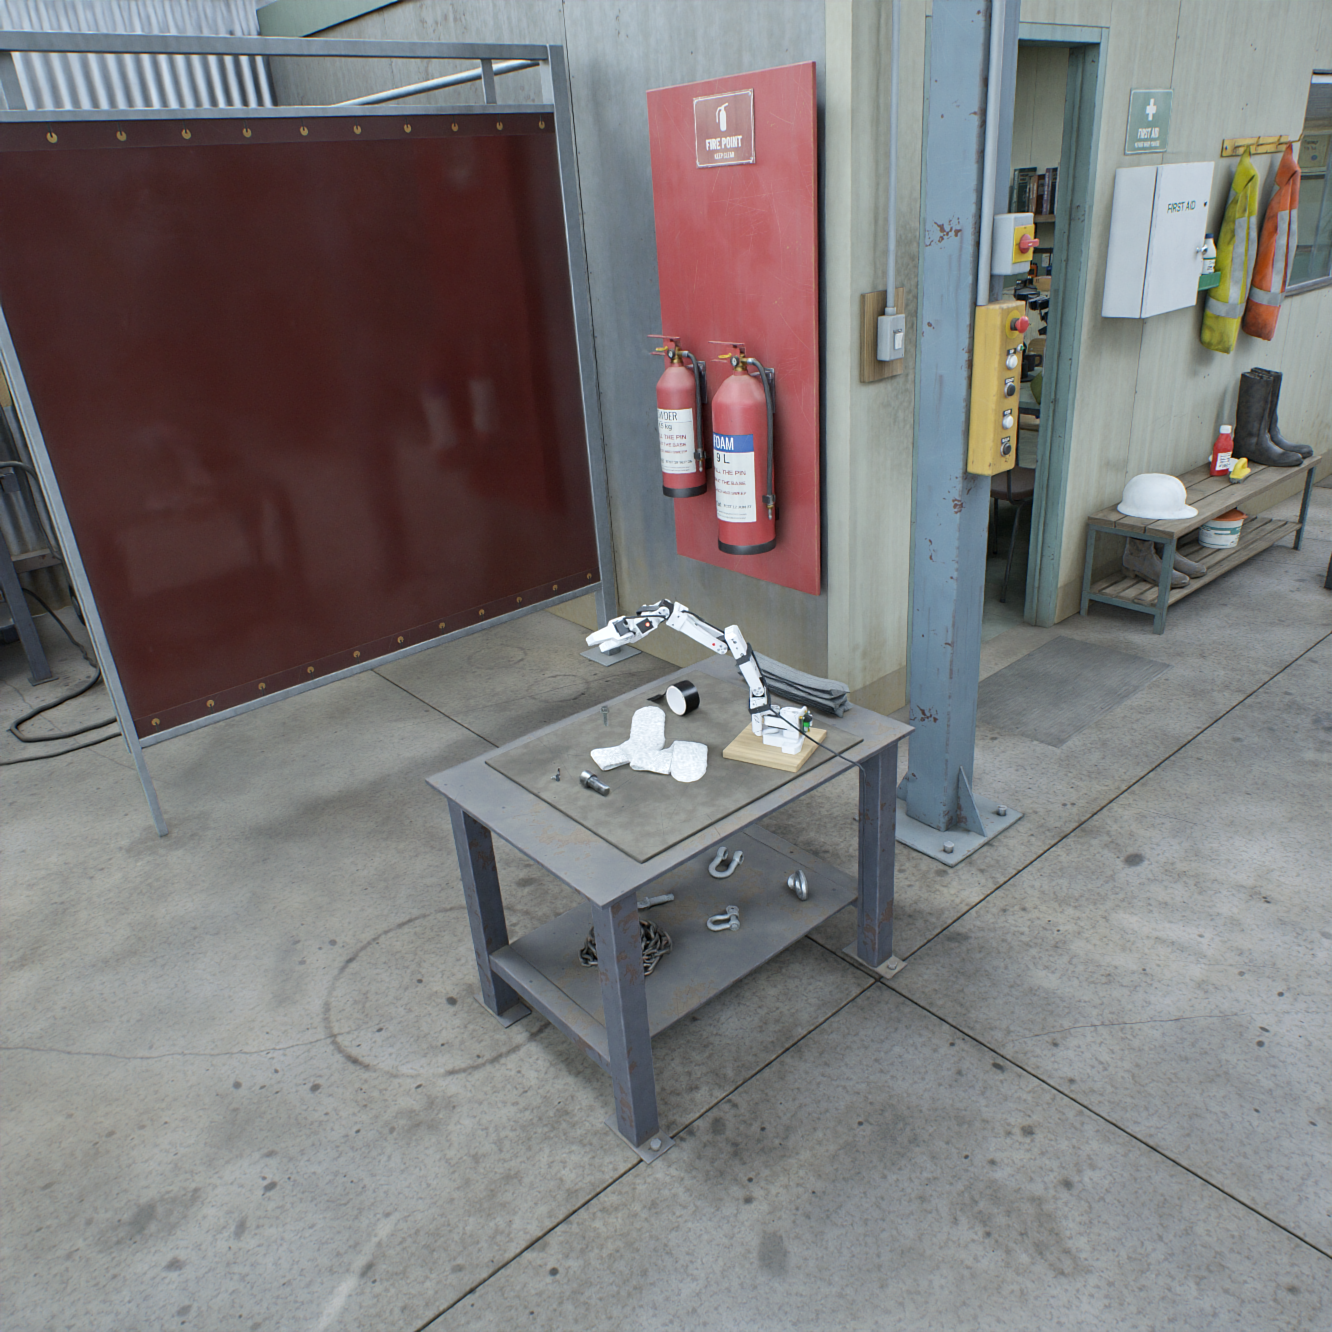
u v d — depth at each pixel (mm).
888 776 2226
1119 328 3853
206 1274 1838
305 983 2519
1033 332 7058
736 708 2324
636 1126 1988
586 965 2205
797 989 2385
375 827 3136
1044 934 2497
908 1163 1946
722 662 2572
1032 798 3035
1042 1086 2087
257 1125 2133
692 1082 2158
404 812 3203
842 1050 2209
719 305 3160
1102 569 4292
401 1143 2067
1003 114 2202
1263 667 3695
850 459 3060
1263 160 4227
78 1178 2043
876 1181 1916
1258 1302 1667
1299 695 3490
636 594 4103
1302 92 4286
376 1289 1791
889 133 2793
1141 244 3565
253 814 3253
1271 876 2637
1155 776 3097
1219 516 4459
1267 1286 1690
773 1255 1798
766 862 2534
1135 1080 2085
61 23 4535
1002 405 2375
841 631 3309
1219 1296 1680
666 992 2147
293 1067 2272
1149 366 4081
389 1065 2258
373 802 3270
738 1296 1735
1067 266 3605
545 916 2691
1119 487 4196
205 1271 1843
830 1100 2092
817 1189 1909
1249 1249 1748
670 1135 2042
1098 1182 1883
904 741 3391
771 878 2475
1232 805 2933
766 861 2538
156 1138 2120
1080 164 3462
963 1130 2004
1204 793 2997
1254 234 4154
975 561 2611
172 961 2629
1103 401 3924
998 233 2249
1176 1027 2203
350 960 2585
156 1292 1813
